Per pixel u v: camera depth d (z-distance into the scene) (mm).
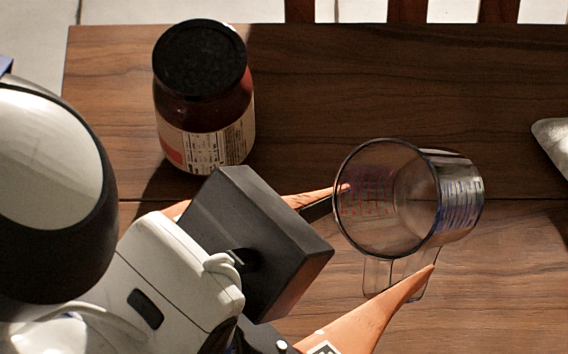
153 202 1152
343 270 1130
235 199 688
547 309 1122
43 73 2112
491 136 1199
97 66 1215
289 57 1228
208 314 645
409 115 1205
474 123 1204
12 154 548
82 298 673
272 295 684
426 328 1109
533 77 1231
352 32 1244
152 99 1200
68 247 557
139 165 1168
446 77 1226
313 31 1243
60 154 561
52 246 551
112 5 2179
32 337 648
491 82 1226
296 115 1199
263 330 738
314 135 1190
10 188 543
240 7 2188
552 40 1251
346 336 773
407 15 1392
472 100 1216
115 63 1217
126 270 661
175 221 775
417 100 1213
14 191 543
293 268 678
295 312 1110
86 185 566
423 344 1103
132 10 2176
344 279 1127
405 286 831
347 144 1188
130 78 1210
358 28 1247
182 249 653
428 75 1226
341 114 1202
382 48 1238
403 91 1216
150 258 654
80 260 566
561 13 2213
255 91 1209
